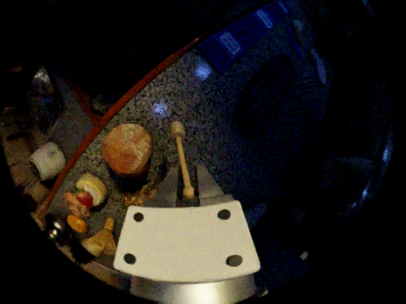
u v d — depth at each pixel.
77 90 0.423
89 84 0.628
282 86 0.333
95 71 0.921
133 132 0.203
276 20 0.361
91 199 0.161
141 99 0.247
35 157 0.195
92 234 0.177
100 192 0.184
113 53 0.682
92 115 0.437
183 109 0.273
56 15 0.328
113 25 0.946
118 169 0.159
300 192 0.264
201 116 0.285
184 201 0.274
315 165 0.292
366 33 1.352
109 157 0.167
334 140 2.748
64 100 0.378
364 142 1.748
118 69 0.749
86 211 0.172
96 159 0.214
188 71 0.275
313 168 0.291
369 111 1.333
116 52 0.687
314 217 1.729
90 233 0.175
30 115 0.282
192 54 0.277
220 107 0.298
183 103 0.273
